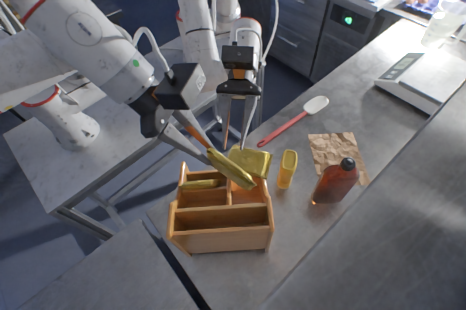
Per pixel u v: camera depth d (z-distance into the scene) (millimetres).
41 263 1518
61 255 1540
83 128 868
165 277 638
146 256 668
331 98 965
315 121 905
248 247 627
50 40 292
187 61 1097
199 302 664
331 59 1815
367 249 211
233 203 651
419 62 940
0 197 1595
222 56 487
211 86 689
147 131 384
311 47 1861
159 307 602
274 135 863
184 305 602
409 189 240
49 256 1539
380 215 227
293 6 1772
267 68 2452
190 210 526
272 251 663
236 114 2132
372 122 892
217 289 618
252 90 547
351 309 188
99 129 938
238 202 652
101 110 993
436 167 252
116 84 335
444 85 868
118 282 635
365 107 933
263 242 590
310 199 740
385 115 908
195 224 603
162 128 387
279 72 2412
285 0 1795
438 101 831
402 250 210
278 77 2373
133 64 338
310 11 1690
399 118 898
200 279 632
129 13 3148
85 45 300
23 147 904
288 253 658
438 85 869
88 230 942
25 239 1604
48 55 356
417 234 216
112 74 326
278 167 804
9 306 1397
